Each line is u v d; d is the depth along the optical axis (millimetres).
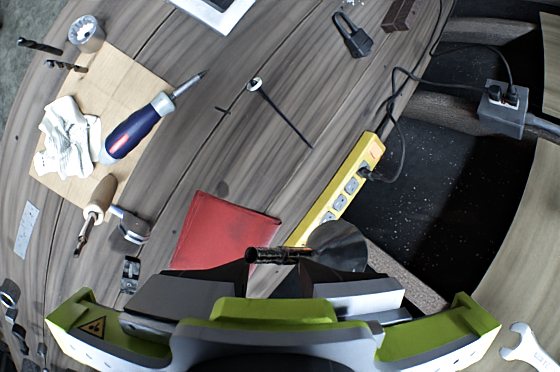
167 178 340
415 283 333
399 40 427
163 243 373
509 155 334
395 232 498
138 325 59
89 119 245
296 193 452
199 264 411
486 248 314
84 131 243
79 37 188
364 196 616
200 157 351
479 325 53
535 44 264
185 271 102
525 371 85
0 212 205
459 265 346
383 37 407
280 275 520
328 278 98
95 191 232
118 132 250
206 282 89
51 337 308
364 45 360
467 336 52
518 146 304
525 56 318
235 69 324
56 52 181
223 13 271
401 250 464
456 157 449
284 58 347
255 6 295
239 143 370
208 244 404
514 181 308
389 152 617
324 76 387
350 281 94
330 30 358
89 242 311
